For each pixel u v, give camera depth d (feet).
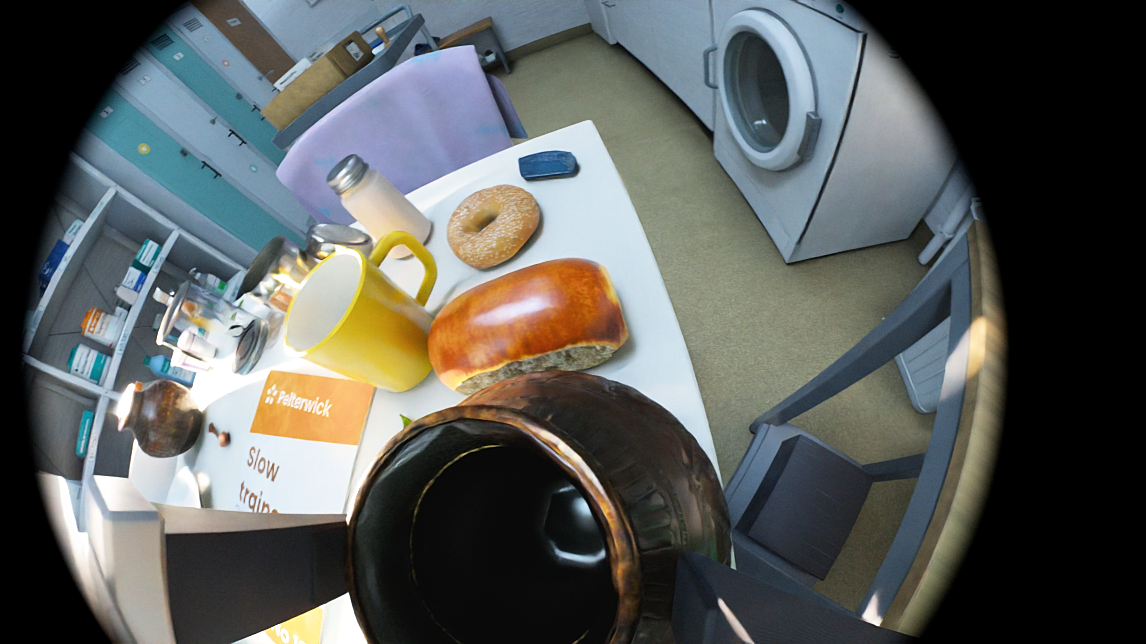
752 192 2.922
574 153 0.944
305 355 0.576
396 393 0.845
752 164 2.679
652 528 0.237
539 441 0.215
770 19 1.263
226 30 3.556
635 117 4.410
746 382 2.575
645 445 0.283
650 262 0.700
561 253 0.806
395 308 0.667
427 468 0.283
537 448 0.223
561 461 0.206
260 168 4.437
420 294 0.827
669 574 0.224
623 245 0.744
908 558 0.288
